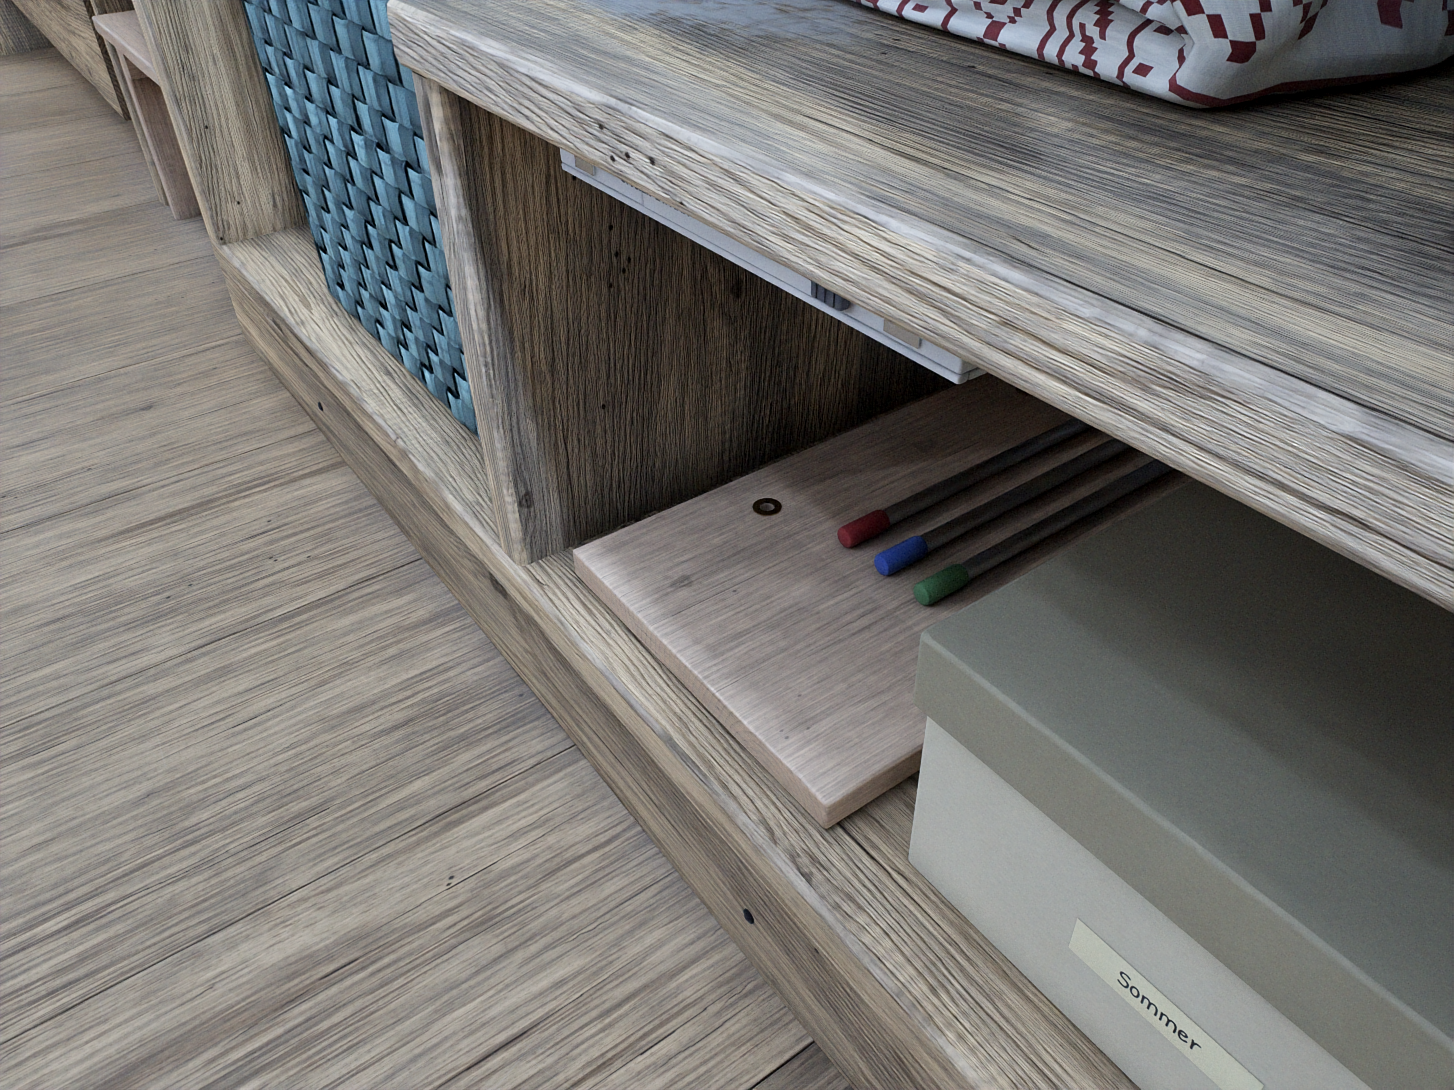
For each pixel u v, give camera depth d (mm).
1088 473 648
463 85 426
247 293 998
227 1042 521
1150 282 224
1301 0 292
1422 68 326
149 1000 539
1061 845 368
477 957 553
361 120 661
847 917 441
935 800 423
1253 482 202
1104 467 653
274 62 768
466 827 617
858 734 490
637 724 544
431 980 544
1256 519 429
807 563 588
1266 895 296
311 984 543
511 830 615
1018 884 398
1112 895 355
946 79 345
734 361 642
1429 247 235
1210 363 201
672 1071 505
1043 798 358
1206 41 294
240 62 946
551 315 552
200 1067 512
